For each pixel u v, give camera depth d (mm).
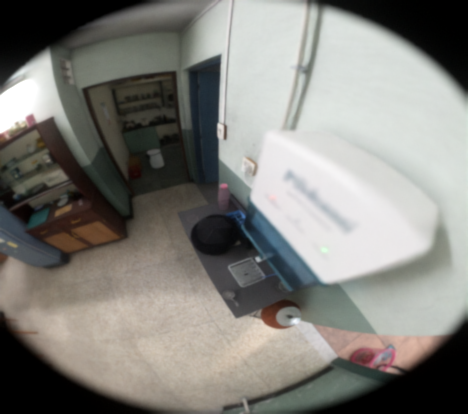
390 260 147
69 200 1171
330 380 397
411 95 117
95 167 1242
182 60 911
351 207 192
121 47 526
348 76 200
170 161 3162
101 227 1376
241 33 290
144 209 2171
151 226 1966
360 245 193
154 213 2129
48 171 835
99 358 553
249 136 715
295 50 235
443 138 112
